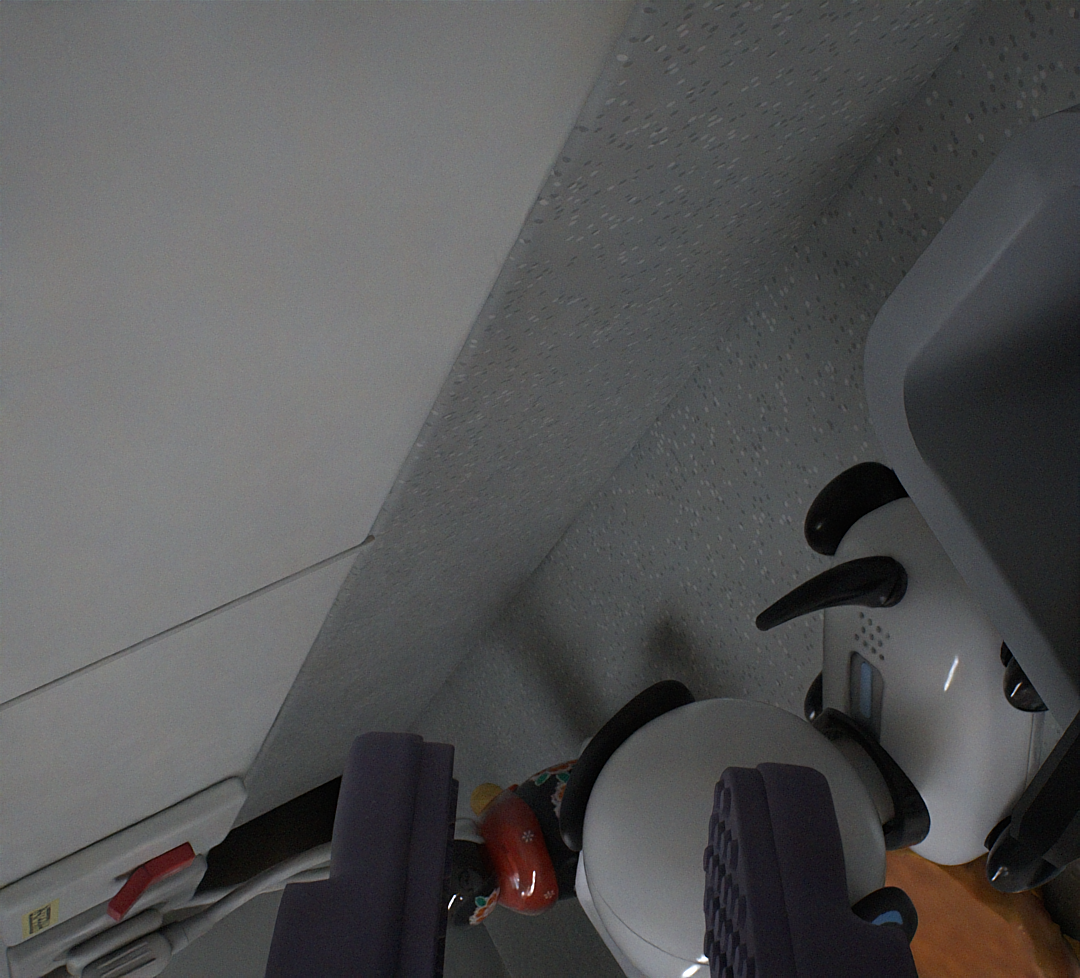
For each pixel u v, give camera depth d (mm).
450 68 206
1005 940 440
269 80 187
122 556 313
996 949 445
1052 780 247
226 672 446
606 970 797
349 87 197
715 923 180
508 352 404
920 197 399
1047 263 249
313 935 155
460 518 533
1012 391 274
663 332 457
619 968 780
